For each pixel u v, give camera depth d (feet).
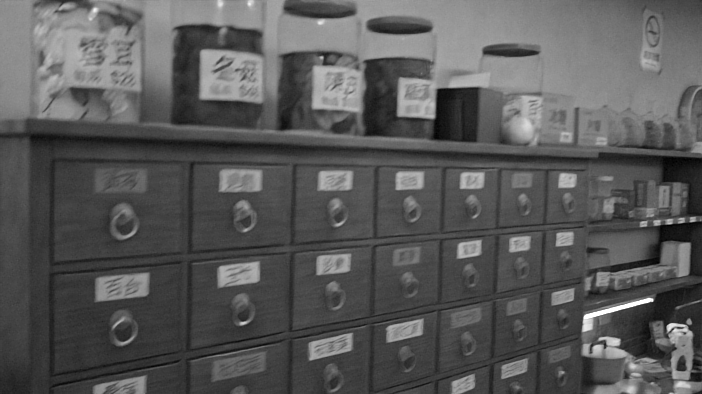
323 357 4.425
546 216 6.101
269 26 5.568
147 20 4.867
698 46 11.295
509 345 5.834
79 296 3.338
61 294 3.279
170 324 3.677
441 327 5.210
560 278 6.323
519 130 6.057
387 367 4.835
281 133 4.014
